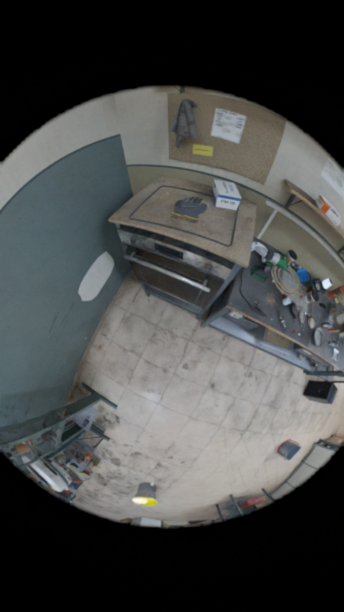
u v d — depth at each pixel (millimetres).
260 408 1229
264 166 378
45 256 586
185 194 637
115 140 439
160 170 698
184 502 633
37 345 718
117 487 775
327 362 630
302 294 730
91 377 1395
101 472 893
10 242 327
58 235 605
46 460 305
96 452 1042
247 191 601
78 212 647
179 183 686
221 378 1386
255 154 339
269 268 656
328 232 421
